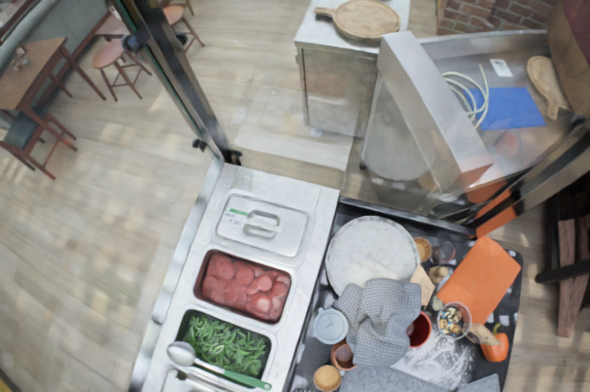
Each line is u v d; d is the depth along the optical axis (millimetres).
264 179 819
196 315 730
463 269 786
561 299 1282
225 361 675
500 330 707
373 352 644
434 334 733
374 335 638
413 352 722
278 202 786
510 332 699
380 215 811
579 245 1306
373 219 800
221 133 736
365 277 745
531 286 1484
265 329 670
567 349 1284
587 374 1175
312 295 753
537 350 1329
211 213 797
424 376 692
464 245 816
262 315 709
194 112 642
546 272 1386
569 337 1310
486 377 659
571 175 406
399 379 695
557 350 1299
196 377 633
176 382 631
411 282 670
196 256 755
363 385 701
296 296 694
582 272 1078
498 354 627
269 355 645
